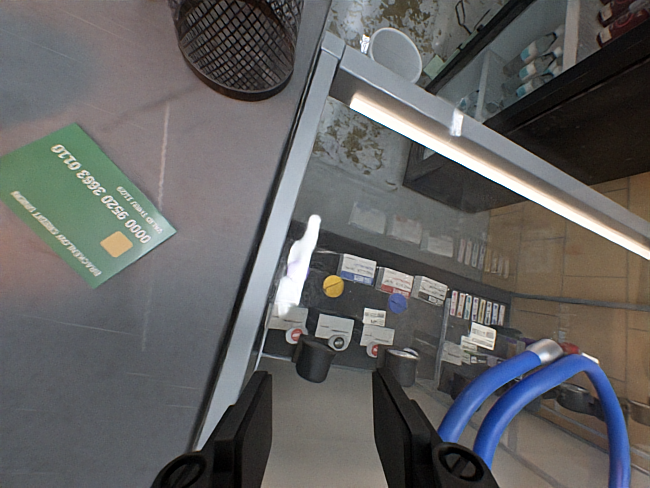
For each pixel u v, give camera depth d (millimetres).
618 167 824
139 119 146
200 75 154
